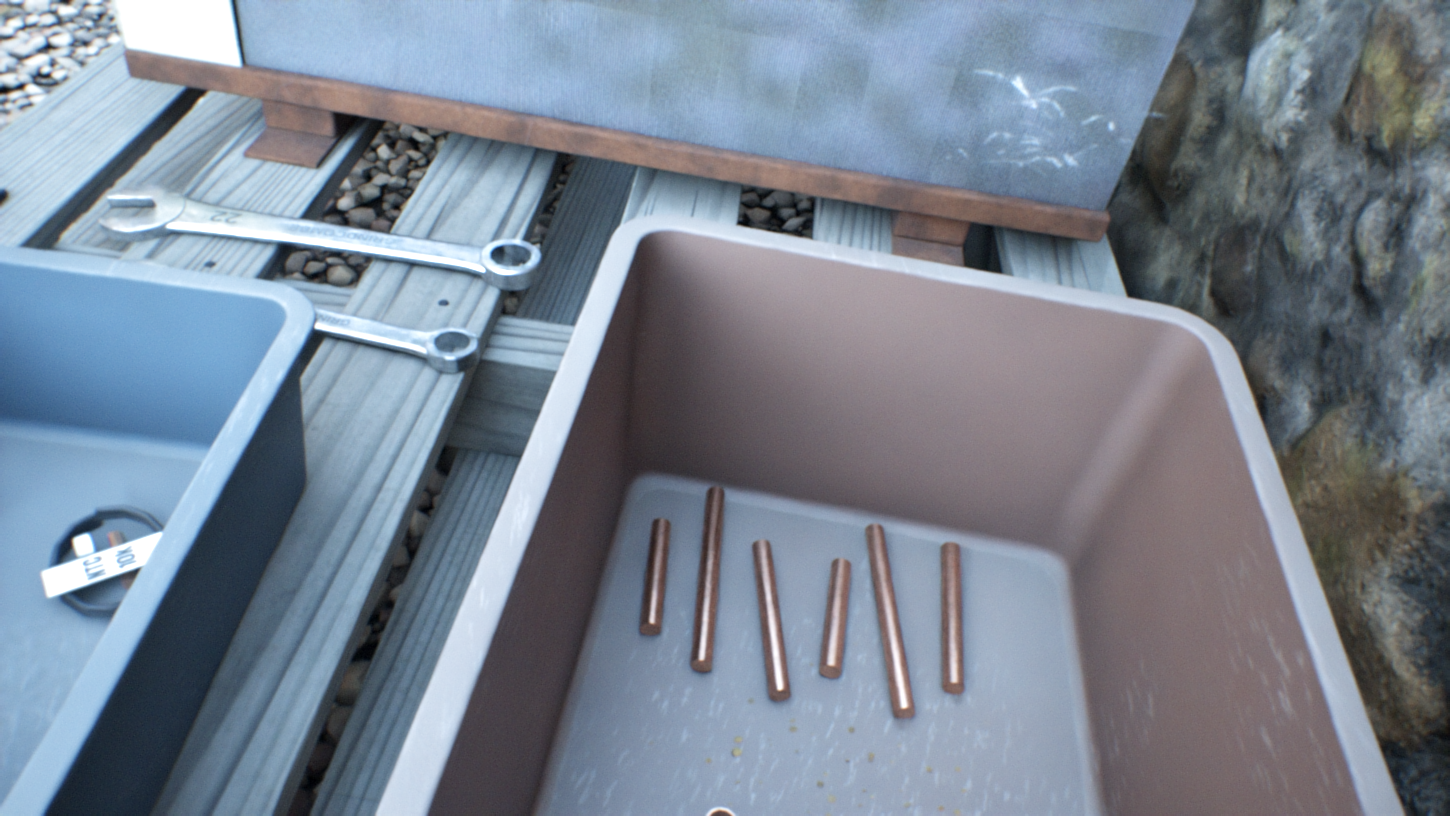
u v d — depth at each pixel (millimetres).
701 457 512
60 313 452
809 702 441
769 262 437
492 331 626
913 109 660
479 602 283
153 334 457
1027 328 441
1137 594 434
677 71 659
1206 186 816
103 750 323
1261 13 756
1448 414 502
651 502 512
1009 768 431
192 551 347
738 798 406
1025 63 634
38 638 415
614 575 476
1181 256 841
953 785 422
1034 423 472
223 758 394
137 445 494
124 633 317
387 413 539
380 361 567
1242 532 364
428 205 683
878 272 433
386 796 240
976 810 415
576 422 347
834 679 451
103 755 323
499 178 719
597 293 391
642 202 722
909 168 687
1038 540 517
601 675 437
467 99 687
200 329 454
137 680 339
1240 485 372
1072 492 495
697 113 676
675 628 459
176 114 745
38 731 388
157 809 377
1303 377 633
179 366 467
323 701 421
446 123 691
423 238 640
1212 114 817
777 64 649
